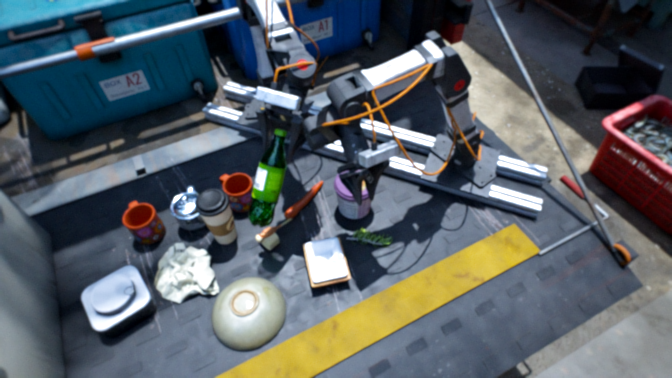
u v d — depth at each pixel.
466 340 0.987
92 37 1.196
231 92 1.483
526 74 1.155
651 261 1.913
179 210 1.092
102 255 1.119
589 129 2.443
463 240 1.133
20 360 0.793
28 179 1.286
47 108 1.297
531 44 2.980
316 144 0.883
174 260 1.088
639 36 3.015
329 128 0.856
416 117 1.439
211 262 1.100
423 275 1.063
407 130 1.400
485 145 1.351
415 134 1.329
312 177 1.278
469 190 1.179
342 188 1.105
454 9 1.552
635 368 1.632
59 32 1.184
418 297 1.027
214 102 1.500
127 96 1.392
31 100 1.260
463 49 2.955
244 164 1.314
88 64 1.265
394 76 0.838
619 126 2.084
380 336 0.969
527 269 1.078
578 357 1.657
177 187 1.258
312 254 1.071
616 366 1.636
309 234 1.151
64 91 1.286
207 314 1.014
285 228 1.163
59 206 1.225
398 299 1.024
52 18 1.143
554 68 2.805
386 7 1.764
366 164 0.823
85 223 1.183
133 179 1.281
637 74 2.556
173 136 1.395
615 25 3.108
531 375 1.618
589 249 1.121
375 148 0.832
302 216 1.189
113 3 1.187
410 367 0.948
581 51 2.917
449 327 0.993
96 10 1.177
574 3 3.310
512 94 2.647
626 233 2.006
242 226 1.170
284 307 1.004
